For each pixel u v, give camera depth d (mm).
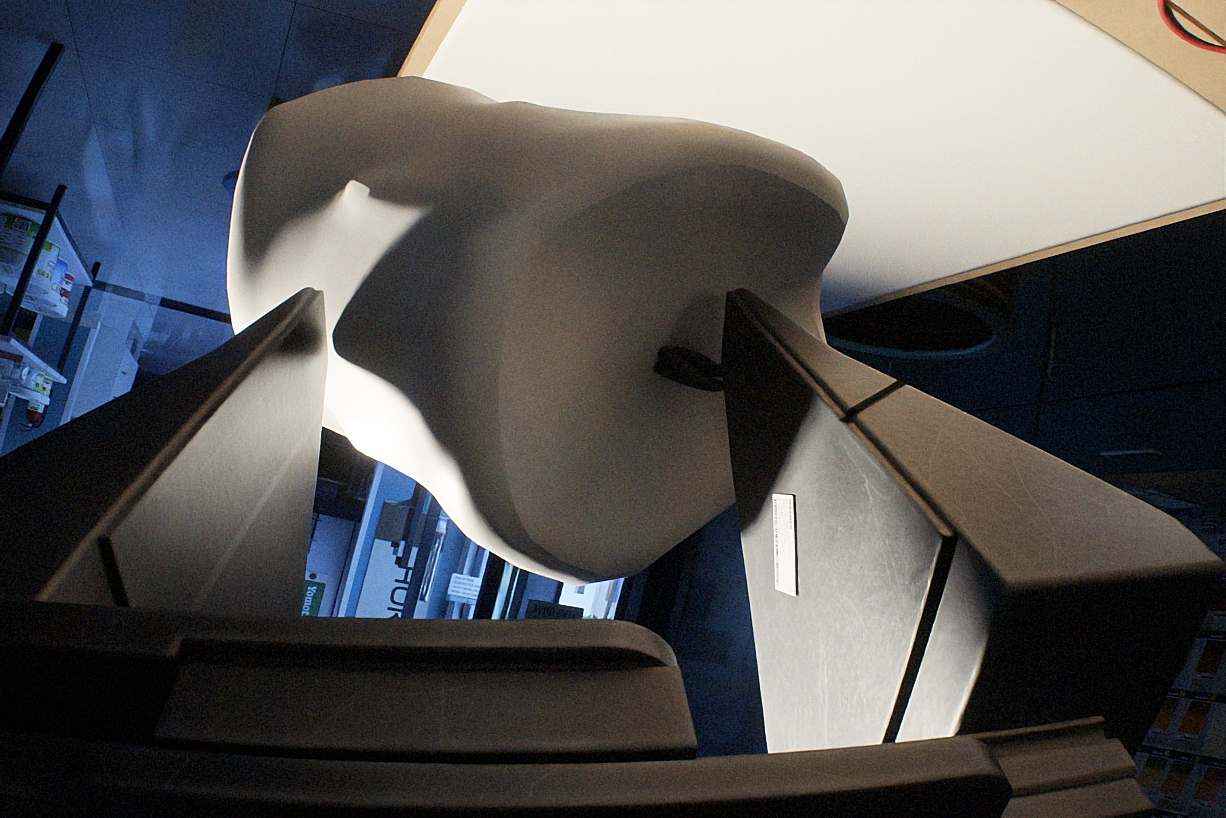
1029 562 65
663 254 123
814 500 98
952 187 739
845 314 2219
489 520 113
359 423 137
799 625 103
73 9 2095
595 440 123
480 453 109
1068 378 2111
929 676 74
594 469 124
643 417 134
